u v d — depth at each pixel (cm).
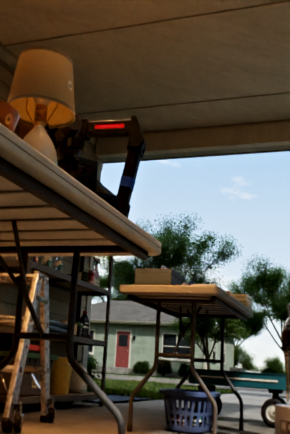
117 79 473.9
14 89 148.3
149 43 418.3
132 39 414.7
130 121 223.0
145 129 568.8
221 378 433.6
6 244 206.8
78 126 180.6
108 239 177.9
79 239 193.0
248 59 430.2
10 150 116.9
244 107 507.5
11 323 340.2
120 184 217.8
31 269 433.9
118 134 225.1
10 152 117.5
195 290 308.5
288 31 392.1
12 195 144.6
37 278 318.4
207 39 408.1
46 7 384.3
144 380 326.6
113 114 540.1
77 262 201.2
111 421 377.0
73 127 179.4
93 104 522.3
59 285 509.7
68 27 405.4
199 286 308.4
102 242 192.1
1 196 146.1
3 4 384.4
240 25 389.1
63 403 514.5
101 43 422.6
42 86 146.0
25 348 300.9
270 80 458.3
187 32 401.4
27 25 406.5
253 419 482.5
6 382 396.1
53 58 149.7
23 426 313.0
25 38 423.1
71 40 421.5
